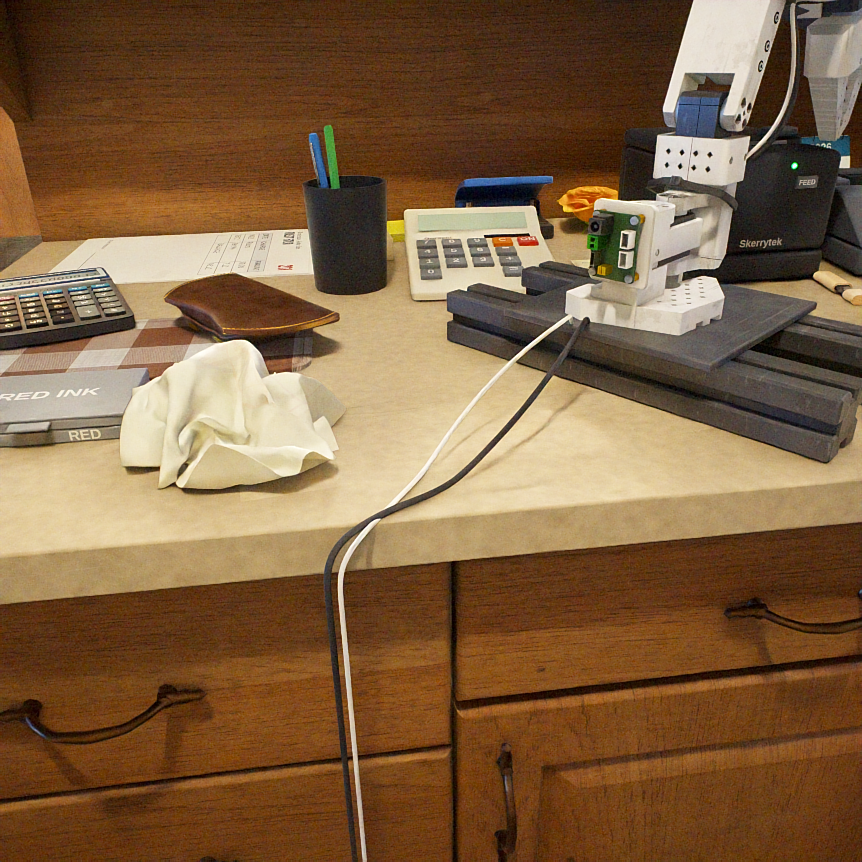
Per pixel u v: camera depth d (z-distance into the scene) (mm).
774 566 472
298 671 459
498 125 978
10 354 600
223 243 932
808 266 747
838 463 433
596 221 466
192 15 879
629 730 521
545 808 556
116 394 494
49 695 442
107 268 837
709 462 437
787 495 416
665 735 528
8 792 471
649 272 478
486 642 468
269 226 996
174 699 444
